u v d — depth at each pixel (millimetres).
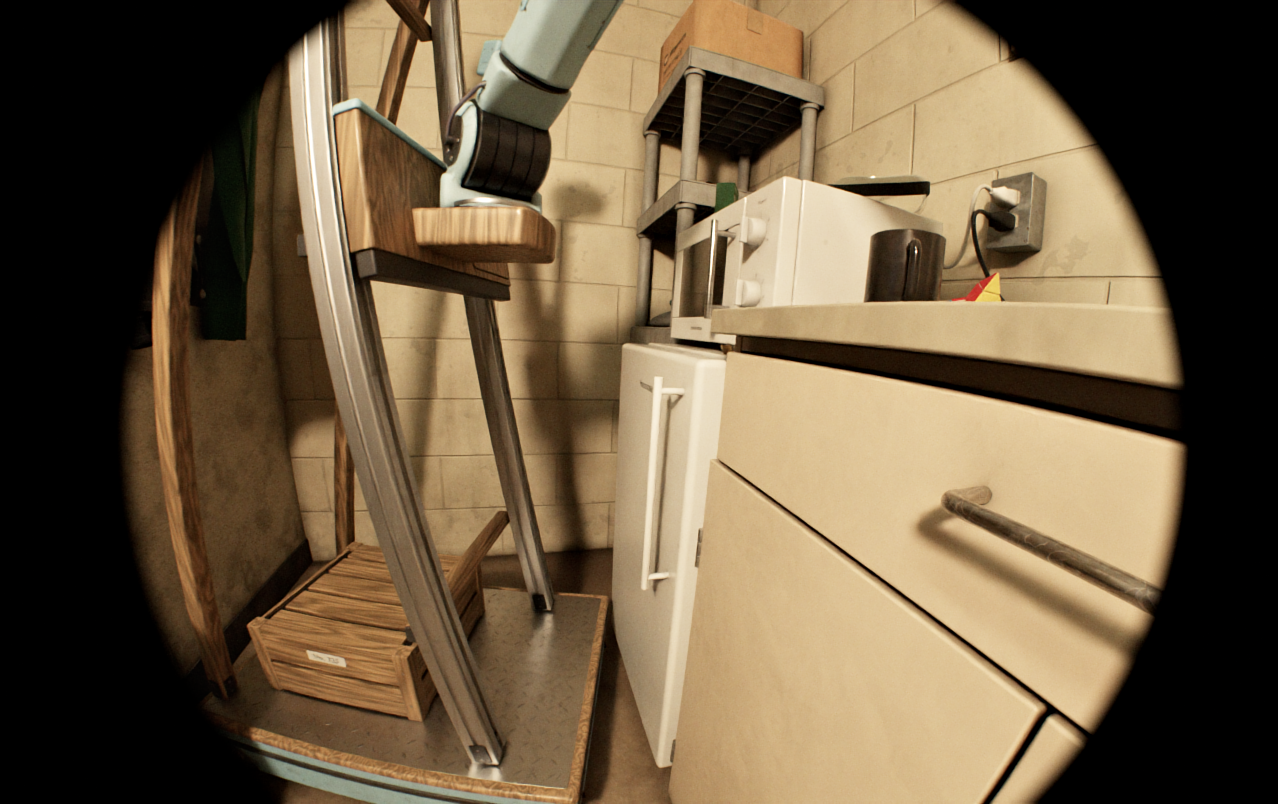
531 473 1490
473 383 1355
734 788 456
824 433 325
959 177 658
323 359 1196
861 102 865
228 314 817
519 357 1376
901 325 235
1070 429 154
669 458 647
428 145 1122
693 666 594
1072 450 154
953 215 683
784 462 380
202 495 806
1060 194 492
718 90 999
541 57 391
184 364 456
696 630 584
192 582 517
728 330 459
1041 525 166
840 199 549
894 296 395
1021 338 166
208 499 827
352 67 986
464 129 458
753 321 406
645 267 1351
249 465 1005
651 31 1194
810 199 537
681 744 642
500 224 481
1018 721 165
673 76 971
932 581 226
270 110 918
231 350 916
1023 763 157
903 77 736
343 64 373
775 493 394
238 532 938
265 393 1086
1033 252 549
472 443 1404
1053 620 157
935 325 212
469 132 455
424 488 1394
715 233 648
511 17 1071
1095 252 459
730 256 681
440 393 1332
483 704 588
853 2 823
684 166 948
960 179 657
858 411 289
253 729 551
